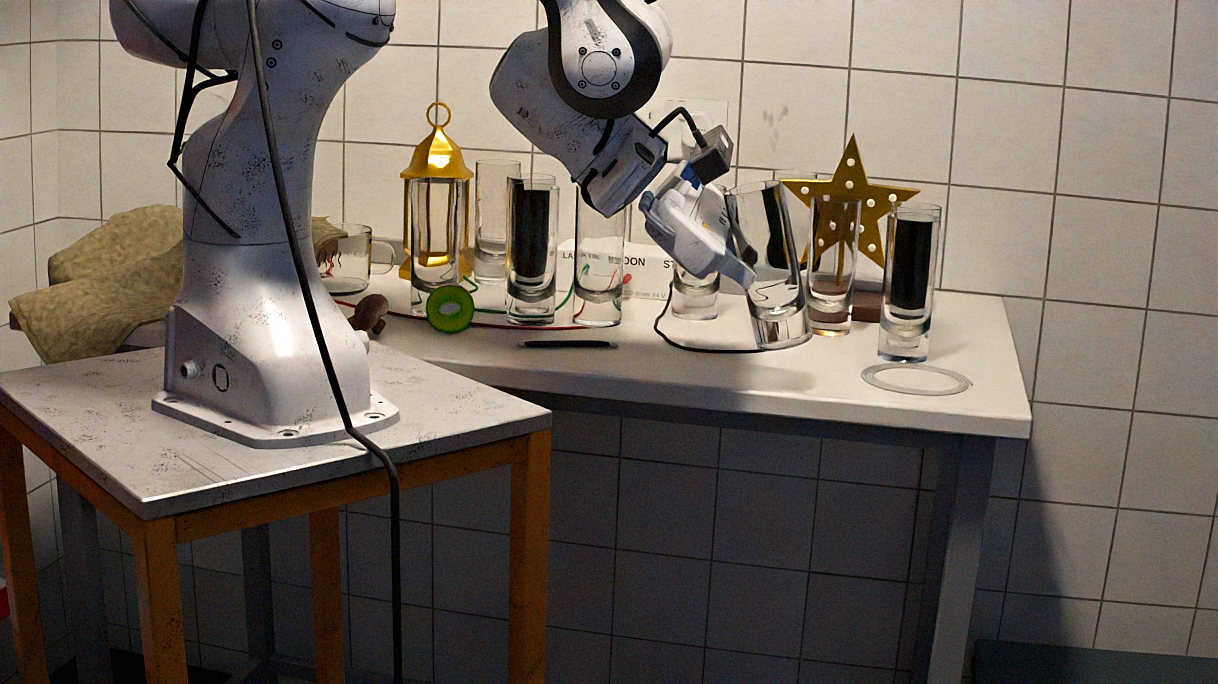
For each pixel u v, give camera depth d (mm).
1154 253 1808
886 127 1854
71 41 2102
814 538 2011
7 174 2022
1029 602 1960
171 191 2119
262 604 2166
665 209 1247
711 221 1306
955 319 1709
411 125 2005
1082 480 1902
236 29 1025
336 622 1468
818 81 1861
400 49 1982
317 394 1048
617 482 2060
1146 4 1736
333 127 2033
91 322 1507
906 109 1843
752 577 2047
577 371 1401
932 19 1807
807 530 2011
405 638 2207
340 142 2036
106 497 954
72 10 2089
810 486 1994
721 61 1884
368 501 2163
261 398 1033
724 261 1295
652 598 2091
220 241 1067
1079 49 1771
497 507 2114
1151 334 1834
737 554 2044
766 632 2062
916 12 1810
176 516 920
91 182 2150
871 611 2017
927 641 1927
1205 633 1909
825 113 1869
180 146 1076
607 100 1179
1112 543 1912
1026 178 1827
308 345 1052
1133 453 1876
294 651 2264
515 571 1176
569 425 2056
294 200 1087
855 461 1971
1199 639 1913
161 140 2103
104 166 2138
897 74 1835
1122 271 1824
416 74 1986
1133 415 1864
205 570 2268
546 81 1272
